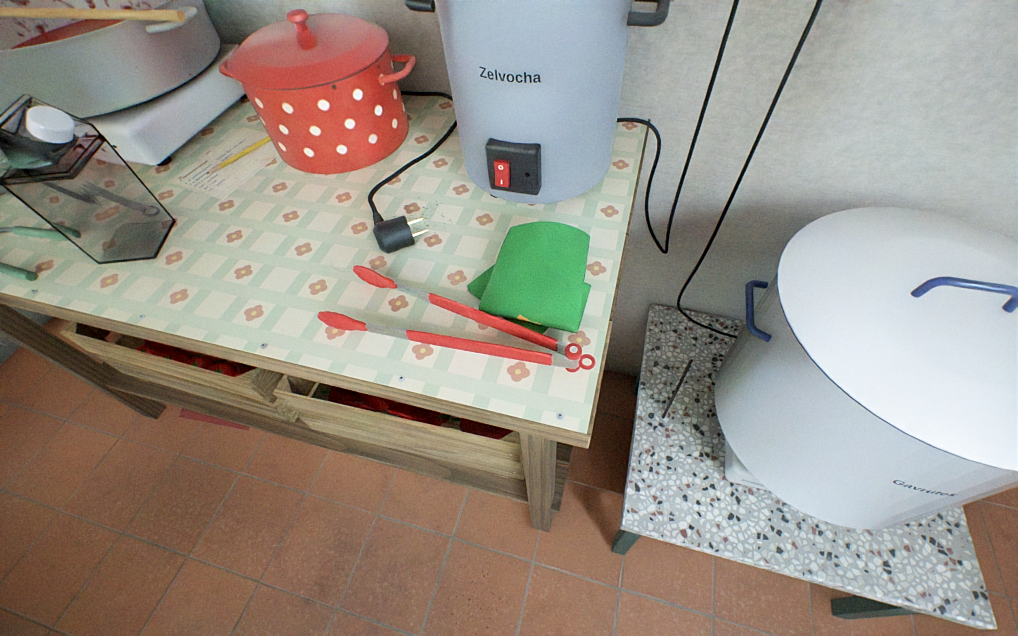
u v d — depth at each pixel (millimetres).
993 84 548
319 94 536
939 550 704
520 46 403
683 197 790
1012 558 1000
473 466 947
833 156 666
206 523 1112
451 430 815
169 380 1049
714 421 845
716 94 641
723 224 812
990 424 425
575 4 381
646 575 1008
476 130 497
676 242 874
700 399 873
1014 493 1079
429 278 504
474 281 494
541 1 374
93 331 1043
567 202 572
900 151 636
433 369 433
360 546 1067
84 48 530
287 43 548
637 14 417
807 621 946
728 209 785
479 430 928
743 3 550
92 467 1209
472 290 487
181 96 641
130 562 1066
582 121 474
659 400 875
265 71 525
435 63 716
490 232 544
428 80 743
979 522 1045
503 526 1081
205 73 672
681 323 981
